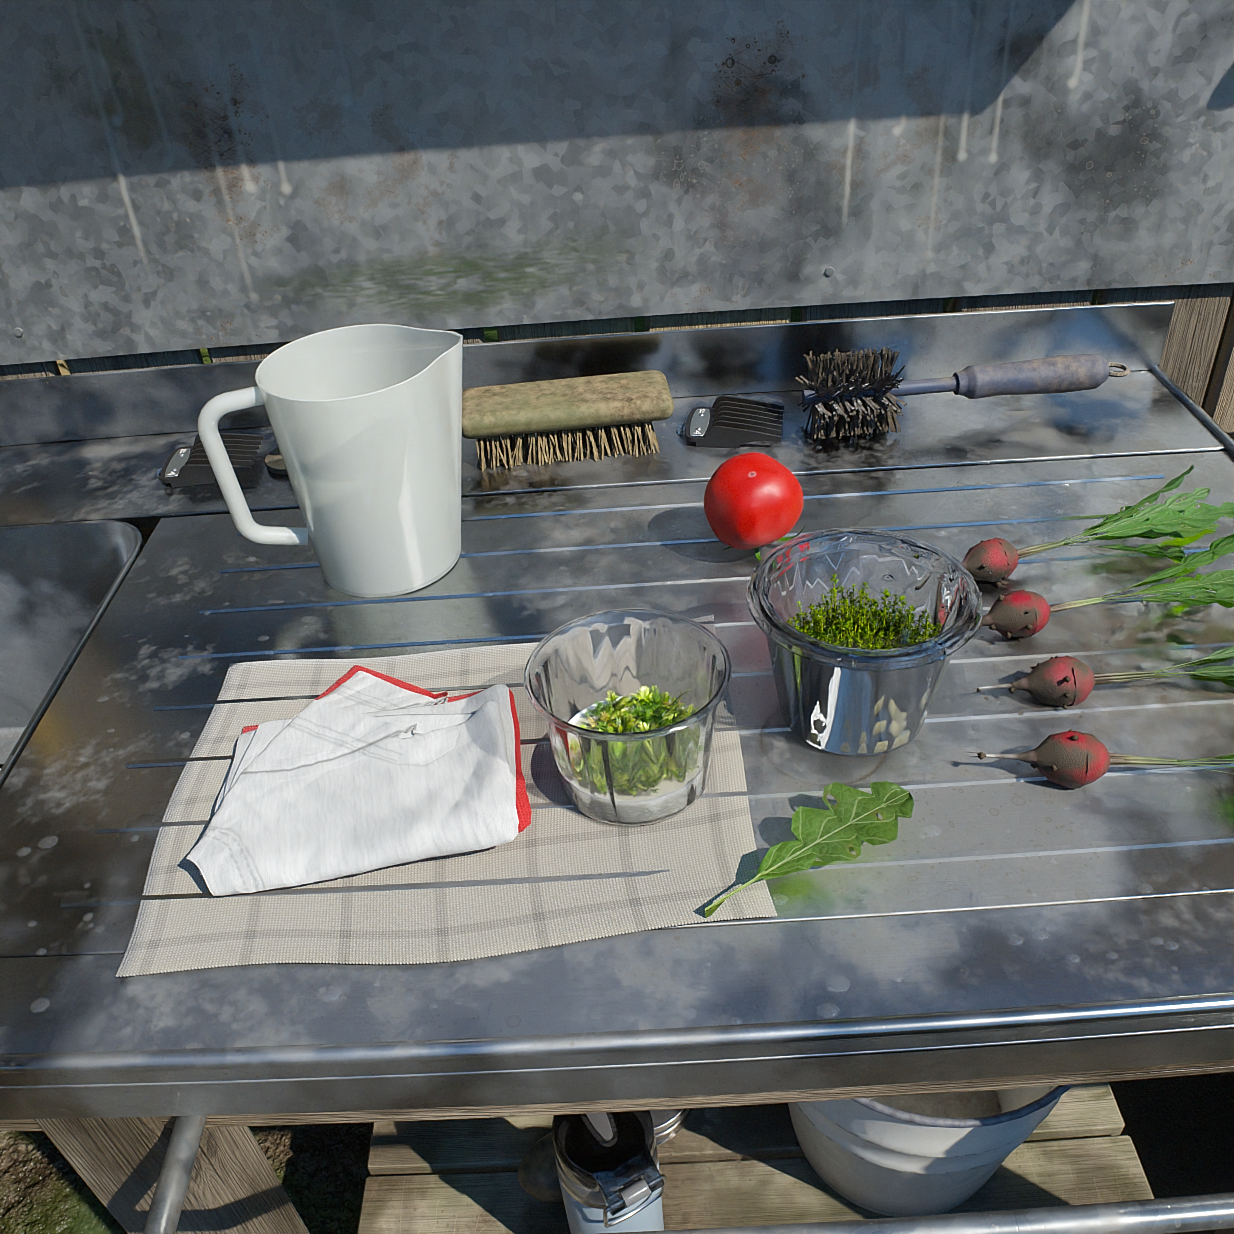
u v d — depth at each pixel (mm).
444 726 562
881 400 796
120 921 494
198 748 584
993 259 855
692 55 761
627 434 812
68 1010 454
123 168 799
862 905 476
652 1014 437
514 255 847
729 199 824
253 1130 1277
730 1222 960
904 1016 424
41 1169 1249
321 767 543
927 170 812
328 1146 1256
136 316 871
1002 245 848
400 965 464
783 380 883
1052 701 562
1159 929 452
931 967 446
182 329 879
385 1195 999
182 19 739
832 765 546
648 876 495
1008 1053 432
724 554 706
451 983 455
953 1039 425
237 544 755
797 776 542
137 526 799
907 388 808
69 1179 1237
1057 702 562
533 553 721
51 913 500
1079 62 766
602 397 802
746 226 837
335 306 870
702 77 770
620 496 774
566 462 815
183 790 559
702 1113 1044
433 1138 1042
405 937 474
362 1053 426
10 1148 1271
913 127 793
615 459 814
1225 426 961
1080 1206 433
